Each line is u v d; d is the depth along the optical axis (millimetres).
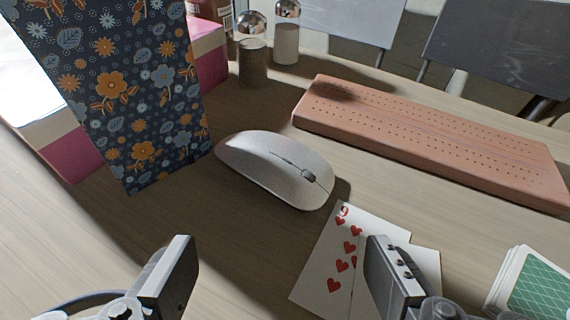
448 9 624
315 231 193
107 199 203
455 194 218
